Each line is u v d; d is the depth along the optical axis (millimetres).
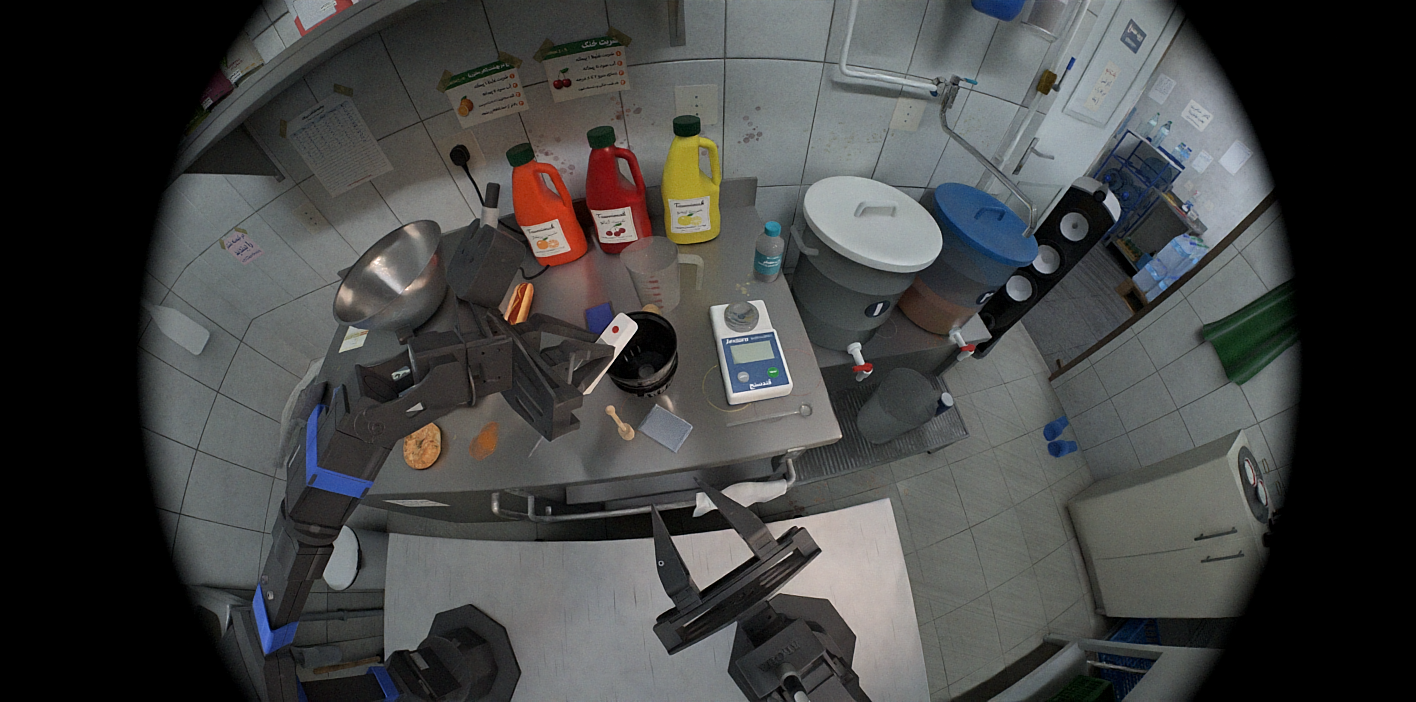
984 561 1081
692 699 394
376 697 188
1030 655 842
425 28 302
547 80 457
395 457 465
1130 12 354
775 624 202
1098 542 926
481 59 384
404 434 158
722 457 492
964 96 561
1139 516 748
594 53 436
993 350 1614
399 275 522
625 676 409
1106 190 721
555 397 200
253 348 592
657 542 250
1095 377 1204
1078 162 971
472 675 331
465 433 497
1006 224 700
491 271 170
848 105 592
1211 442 587
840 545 521
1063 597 942
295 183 389
